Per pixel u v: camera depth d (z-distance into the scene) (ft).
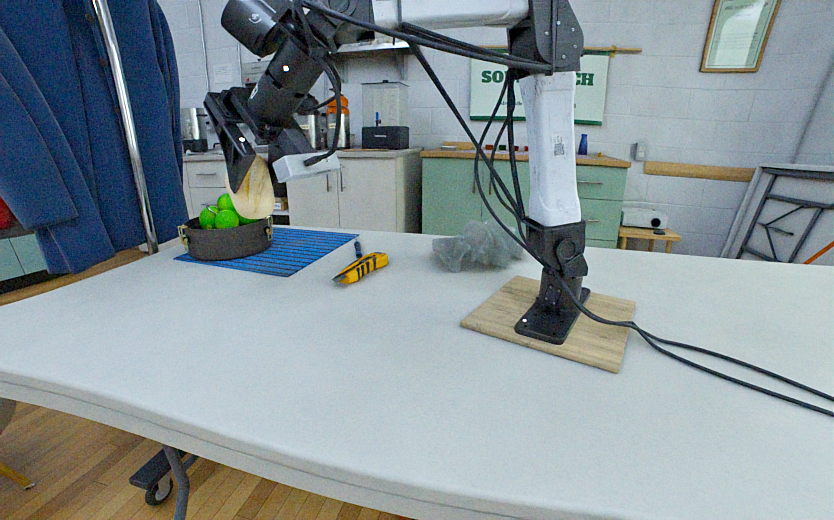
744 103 7.000
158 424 1.187
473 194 7.264
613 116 7.762
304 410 1.203
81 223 2.606
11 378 1.344
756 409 1.149
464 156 7.000
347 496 1.057
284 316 1.841
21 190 2.227
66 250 2.511
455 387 1.339
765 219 6.719
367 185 7.273
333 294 2.106
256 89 1.341
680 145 7.587
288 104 1.368
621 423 1.126
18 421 4.029
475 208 7.346
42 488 3.247
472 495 0.915
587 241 7.021
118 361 1.396
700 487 0.883
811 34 6.423
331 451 1.038
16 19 2.259
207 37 9.336
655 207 8.158
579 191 6.758
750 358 1.437
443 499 0.941
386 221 7.427
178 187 3.443
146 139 3.093
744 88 6.916
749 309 1.881
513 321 1.758
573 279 1.687
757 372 1.344
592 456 1.006
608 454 1.008
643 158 7.750
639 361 1.456
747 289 2.151
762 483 0.891
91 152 2.738
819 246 5.460
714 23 6.634
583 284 2.256
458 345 1.614
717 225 7.911
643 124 7.651
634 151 7.888
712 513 0.817
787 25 6.452
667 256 2.795
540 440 1.079
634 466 0.959
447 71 8.302
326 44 1.351
